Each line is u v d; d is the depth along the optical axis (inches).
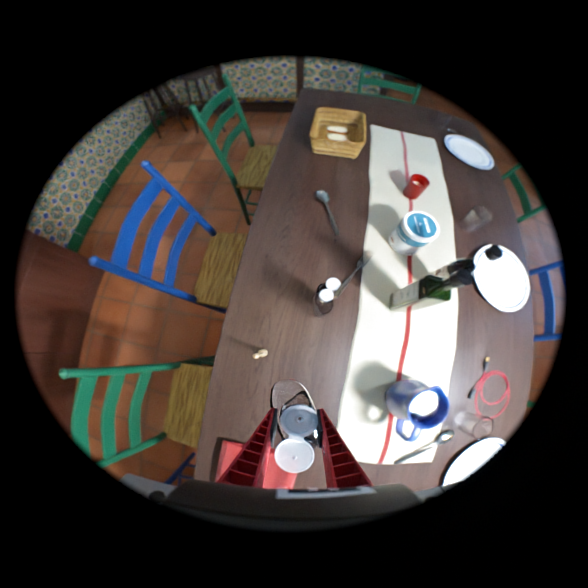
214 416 20.36
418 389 16.53
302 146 29.47
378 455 18.74
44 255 36.18
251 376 21.40
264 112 74.54
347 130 29.50
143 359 50.40
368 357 21.54
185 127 71.37
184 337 51.71
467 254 24.26
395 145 29.47
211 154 67.91
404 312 22.25
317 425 6.14
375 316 22.61
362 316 22.65
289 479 17.24
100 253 58.97
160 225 26.62
